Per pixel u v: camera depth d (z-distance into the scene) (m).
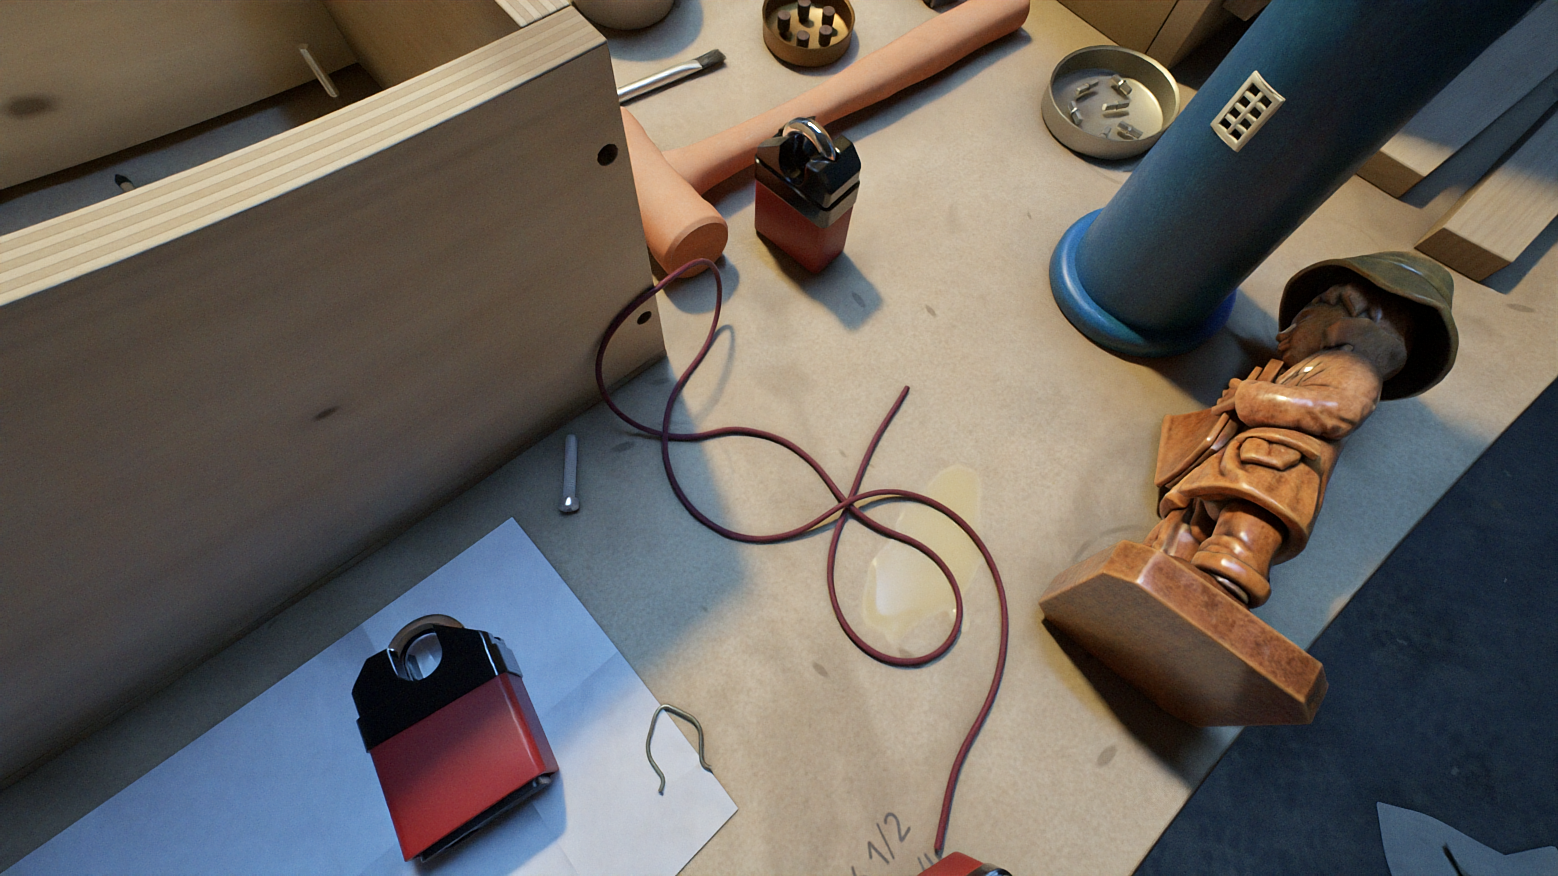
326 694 0.336
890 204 0.476
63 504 0.234
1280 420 0.336
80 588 0.263
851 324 0.436
